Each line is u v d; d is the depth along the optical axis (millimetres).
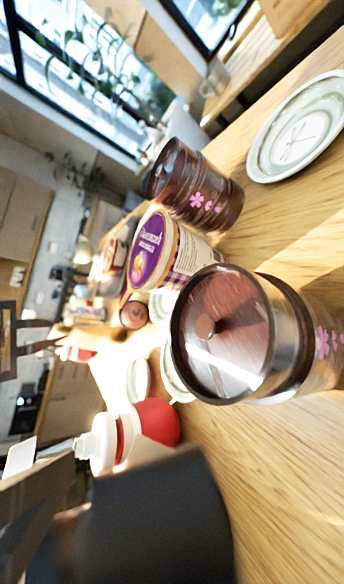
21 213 2441
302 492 133
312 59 203
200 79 1491
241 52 1206
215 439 199
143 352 374
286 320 77
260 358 79
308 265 162
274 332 70
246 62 1138
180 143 188
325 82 165
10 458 158
